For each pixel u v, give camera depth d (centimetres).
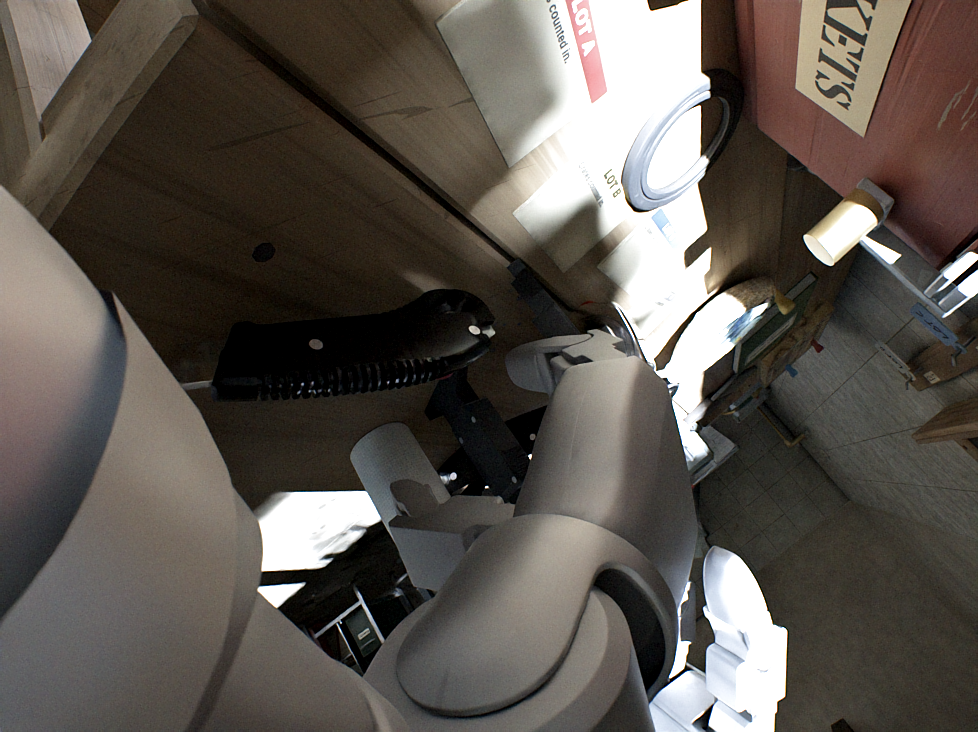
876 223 23.9
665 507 15.8
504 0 16.8
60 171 14.0
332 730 5.6
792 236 56.8
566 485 14.9
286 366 21.0
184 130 14.5
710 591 22.4
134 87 13.1
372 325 24.3
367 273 23.8
